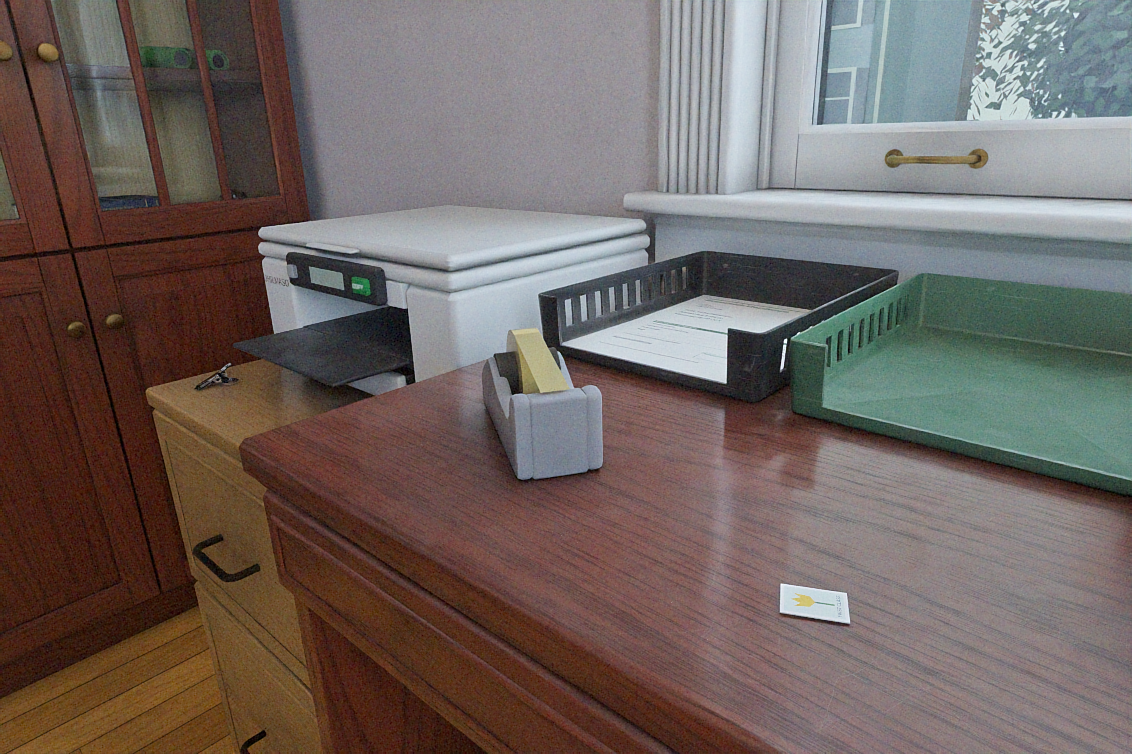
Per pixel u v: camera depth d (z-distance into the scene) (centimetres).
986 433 49.0
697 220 92.6
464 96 119.6
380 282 76.7
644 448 49.2
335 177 153.1
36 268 118.4
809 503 41.5
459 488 44.5
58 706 128.0
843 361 60.8
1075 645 29.8
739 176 91.7
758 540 38.0
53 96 115.4
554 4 102.0
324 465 48.1
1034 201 72.7
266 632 82.3
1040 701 27.0
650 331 74.6
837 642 30.4
